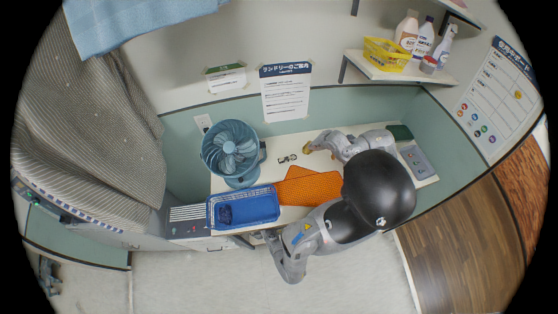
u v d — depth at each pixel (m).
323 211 0.400
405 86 0.746
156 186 0.528
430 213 1.407
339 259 1.268
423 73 0.474
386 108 0.871
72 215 0.553
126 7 0.151
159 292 1.090
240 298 1.116
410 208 0.213
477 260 1.013
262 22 0.449
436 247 1.205
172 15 0.195
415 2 0.386
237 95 0.664
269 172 0.770
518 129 0.268
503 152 0.358
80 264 0.714
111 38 0.171
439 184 0.741
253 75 0.605
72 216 0.562
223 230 0.617
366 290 1.099
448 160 0.666
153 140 0.560
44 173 0.137
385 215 0.216
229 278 1.207
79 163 0.231
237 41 0.486
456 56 0.476
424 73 0.475
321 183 0.724
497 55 0.271
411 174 0.733
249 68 0.578
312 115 0.834
